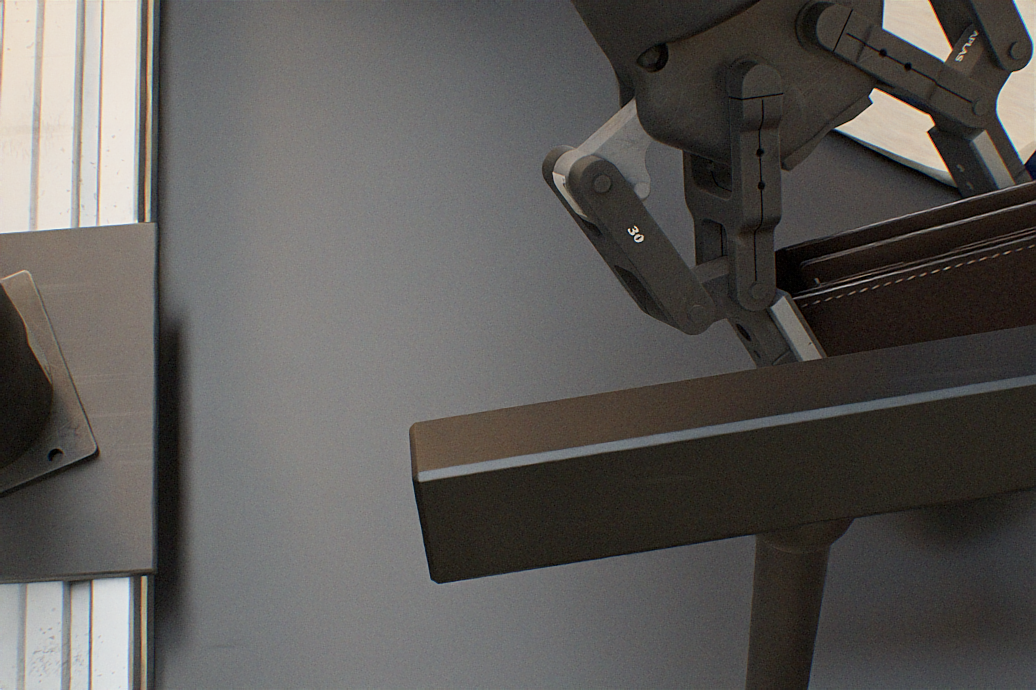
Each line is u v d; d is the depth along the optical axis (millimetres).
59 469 914
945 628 923
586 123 1012
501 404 968
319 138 1016
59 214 965
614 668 925
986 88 708
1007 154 722
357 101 1022
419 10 1036
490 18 1033
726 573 936
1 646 900
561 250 991
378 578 944
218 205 1008
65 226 963
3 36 997
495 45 1028
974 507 940
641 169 679
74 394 924
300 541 951
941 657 919
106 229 955
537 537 548
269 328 986
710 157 684
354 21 1036
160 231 1005
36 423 912
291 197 1007
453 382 972
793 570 611
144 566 902
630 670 924
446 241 995
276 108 1023
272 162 1014
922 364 552
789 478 546
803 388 550
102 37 995
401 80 1024
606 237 678
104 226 955
